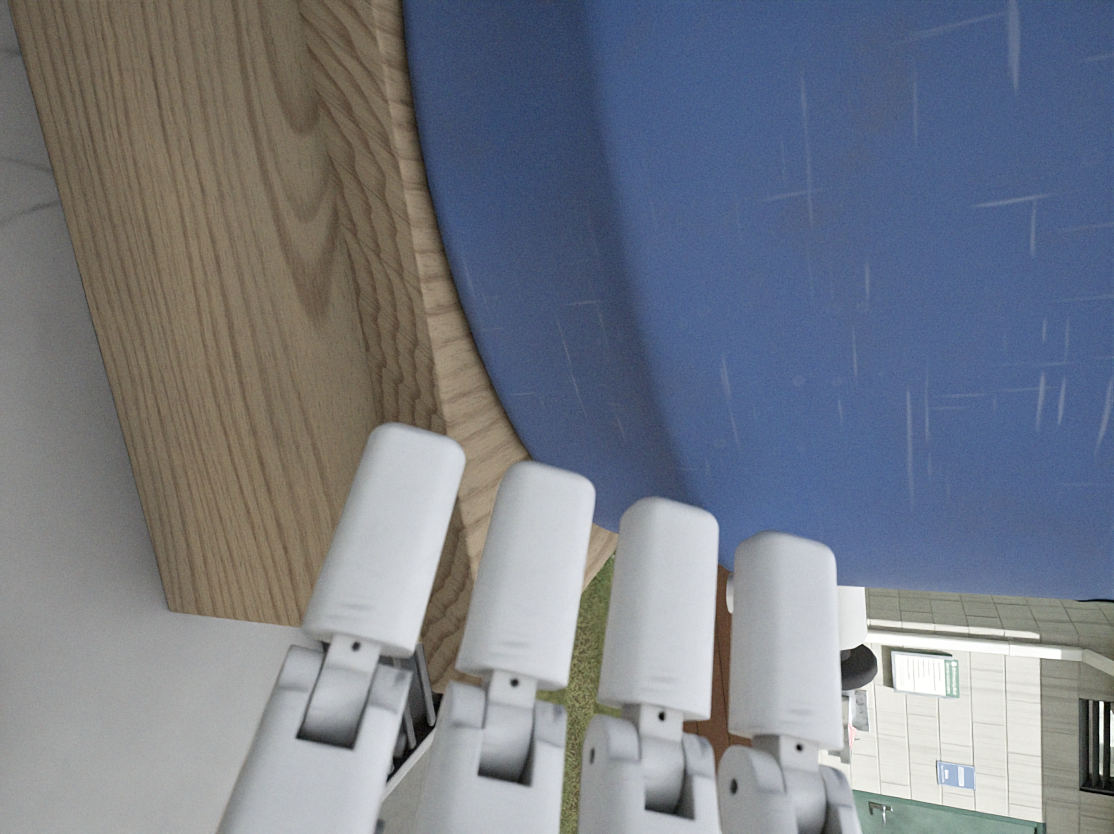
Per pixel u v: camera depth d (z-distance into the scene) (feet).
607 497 0.552
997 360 0.319
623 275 0.366
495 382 0.487
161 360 0.612
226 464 0.607
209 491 0.625
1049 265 0.290
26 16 0.584
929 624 15.245
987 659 14.905
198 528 0.644
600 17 0.324
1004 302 0.304
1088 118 0.264
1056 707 14.550
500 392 0.491
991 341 0.315
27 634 0.578
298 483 0.575
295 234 0.517
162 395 0.622
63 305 0.619
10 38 0.591
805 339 0.345
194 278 0.571
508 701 0.270
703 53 0.309
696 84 0.314
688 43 0.311
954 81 0.276
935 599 16.195
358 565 0.271
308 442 0.560
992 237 0.293
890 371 0.340
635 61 0.322
